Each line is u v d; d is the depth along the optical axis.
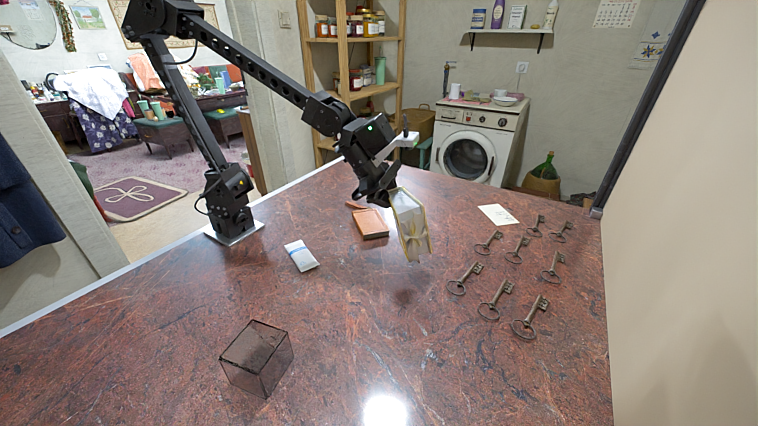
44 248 1.017
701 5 0.659
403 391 0.489
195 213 2.427
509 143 2.086
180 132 3.408
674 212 0.479
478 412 0.463
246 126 2.188
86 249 1.107
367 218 0.898
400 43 2.087
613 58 2.064
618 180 0.876
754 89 0.379
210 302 0.646
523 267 0.747
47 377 0.506
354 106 2.337
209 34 0.570
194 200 2.611
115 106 3.458
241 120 2.186
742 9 0.479
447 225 0.906
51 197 0.987
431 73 2.749
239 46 0.586
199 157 3.467
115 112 3.464
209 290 0.676
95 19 3.858
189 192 2.725
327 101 0.620
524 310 0.632
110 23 3.996
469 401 0.477
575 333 0.585
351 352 0.548
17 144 0.892
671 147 0.575
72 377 0.506
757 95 0.369
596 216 0.938
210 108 3.719
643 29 1.919
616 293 0.607
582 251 0.802
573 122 2.354
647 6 1.873
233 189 0.756
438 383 0.501
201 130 0.705
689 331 0.350
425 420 0.453
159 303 0.643
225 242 0.813
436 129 2.319
